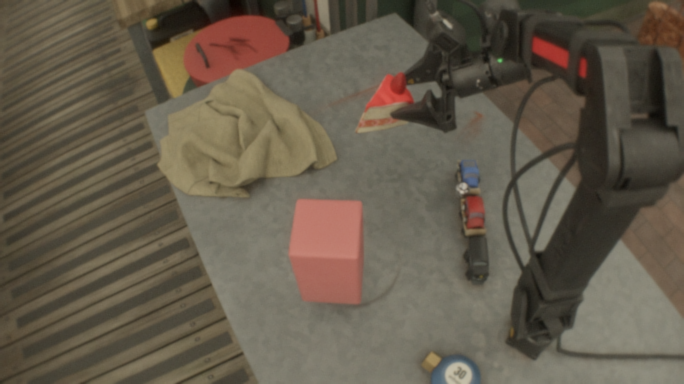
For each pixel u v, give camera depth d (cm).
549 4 209.6
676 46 215.9
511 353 63.3
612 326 63.9
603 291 67.3
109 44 260.4
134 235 183.4
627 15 254.6
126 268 174.9
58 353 154.7
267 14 207.1
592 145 35.9
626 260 69.9
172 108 94.4
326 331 67.0
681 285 162.8
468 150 84.3
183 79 180.8
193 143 83.6
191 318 162.7
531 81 61.0
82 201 194.4
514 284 69.3
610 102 32.9
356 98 93.0
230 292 71.0
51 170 206.0
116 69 245.5
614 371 59.9
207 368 152.4
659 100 36.1
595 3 228.1
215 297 167.3
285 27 127.5
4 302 166.8
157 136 90.2
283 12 144.0
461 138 86.0
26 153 214.5
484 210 71.9
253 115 91.2
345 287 58.9
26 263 177.4
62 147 214.3
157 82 149.6
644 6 256.7
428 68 71.2
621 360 60.7
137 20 128.9
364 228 76.4
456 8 183.1
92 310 165.0
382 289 70.3
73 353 155.0
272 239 76.0
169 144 87.3
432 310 67.9
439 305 68.3
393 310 68.3
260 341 66.5
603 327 64.0
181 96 96.3
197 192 81.3
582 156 37.8
